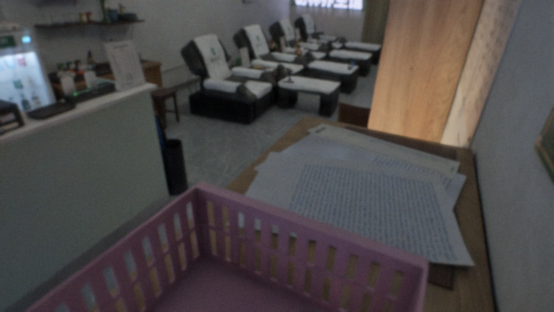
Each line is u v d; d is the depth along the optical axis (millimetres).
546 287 248
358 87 6012
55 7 3477
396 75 1282
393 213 441
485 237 429
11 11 3132
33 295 1881
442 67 1202
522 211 330
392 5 1180
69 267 2057
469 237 412
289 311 308
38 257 1856
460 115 961
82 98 1920
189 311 304
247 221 304
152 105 2601
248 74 4700
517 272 306
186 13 5277
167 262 358
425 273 232
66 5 3573
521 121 403
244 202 296
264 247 308
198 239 344
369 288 271
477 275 359
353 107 2846
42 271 1898
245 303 314
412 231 411
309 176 515
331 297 298
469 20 1104
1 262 1681
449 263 360
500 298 330
